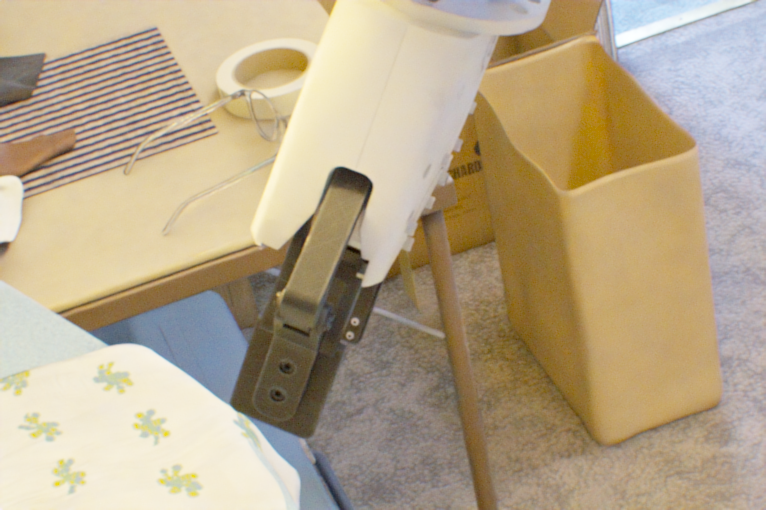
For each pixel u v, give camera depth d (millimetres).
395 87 702
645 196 2626
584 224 2611
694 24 3602
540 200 2671
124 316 2036
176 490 1525
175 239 2061
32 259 2074
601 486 2758
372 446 2893
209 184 2127
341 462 2877
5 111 2301
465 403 2247
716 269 3072
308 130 714
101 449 1573
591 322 2693
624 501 2729
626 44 3585
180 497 1518
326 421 2949
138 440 1574
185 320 2839
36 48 2402
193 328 2823
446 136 722
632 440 2817
